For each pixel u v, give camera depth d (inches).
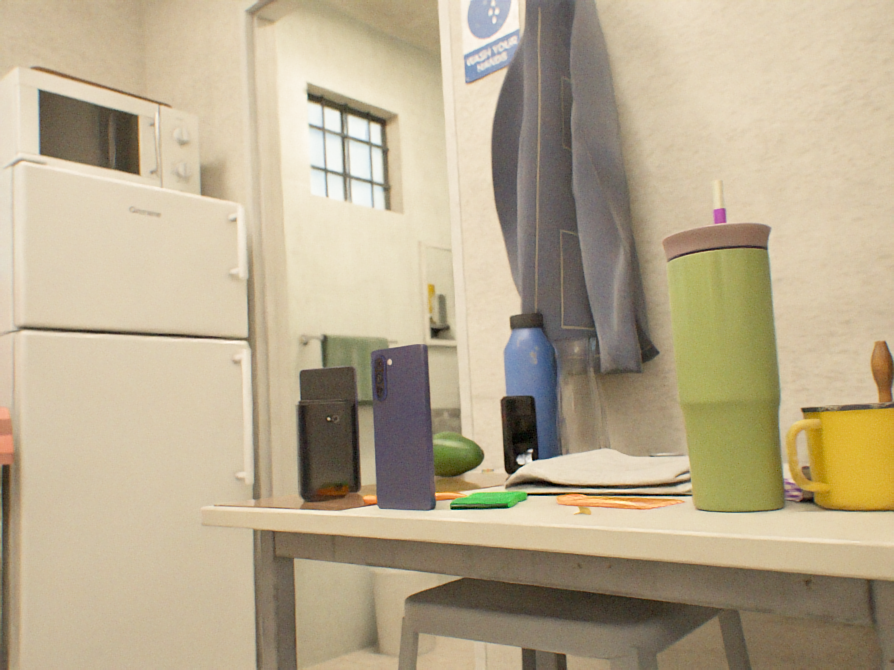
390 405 31.96
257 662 83.39
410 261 136.58
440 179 144.63
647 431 54.07
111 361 72.23
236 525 36.41
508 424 46.66
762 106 49.65
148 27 104.18
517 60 58.86
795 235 48.02
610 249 51.07
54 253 69.60
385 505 31.95
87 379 70.51
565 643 27.12
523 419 47.30
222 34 92.09
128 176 81.08
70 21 97.62
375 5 133.19
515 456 46.66
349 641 118.61
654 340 53.94
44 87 75.94
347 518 31.26
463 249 65.96
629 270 48.20
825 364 46.63
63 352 69.26
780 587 22.00
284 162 119.01
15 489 66.72
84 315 70.91
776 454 25.54
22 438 66.34
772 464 25.36
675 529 22.23
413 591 114.98
